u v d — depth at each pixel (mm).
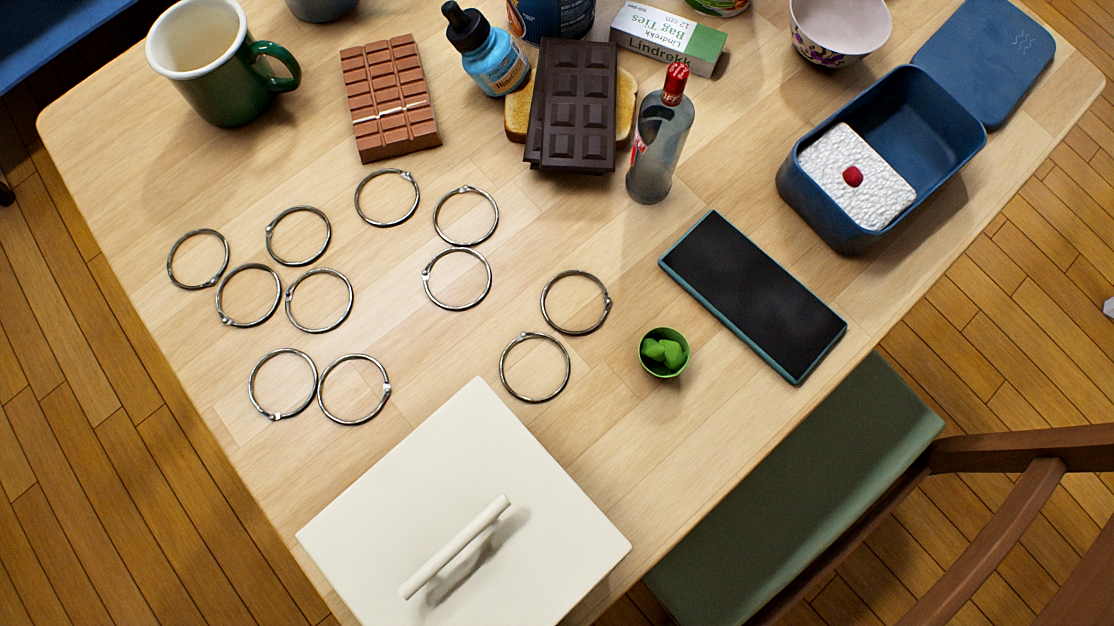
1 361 1202
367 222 539
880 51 604
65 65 1453
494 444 402
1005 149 569
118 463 1140
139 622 1047
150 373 1199
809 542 686
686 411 487
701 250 521
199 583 1073
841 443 722
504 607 370
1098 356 1219
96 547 1088
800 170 502
